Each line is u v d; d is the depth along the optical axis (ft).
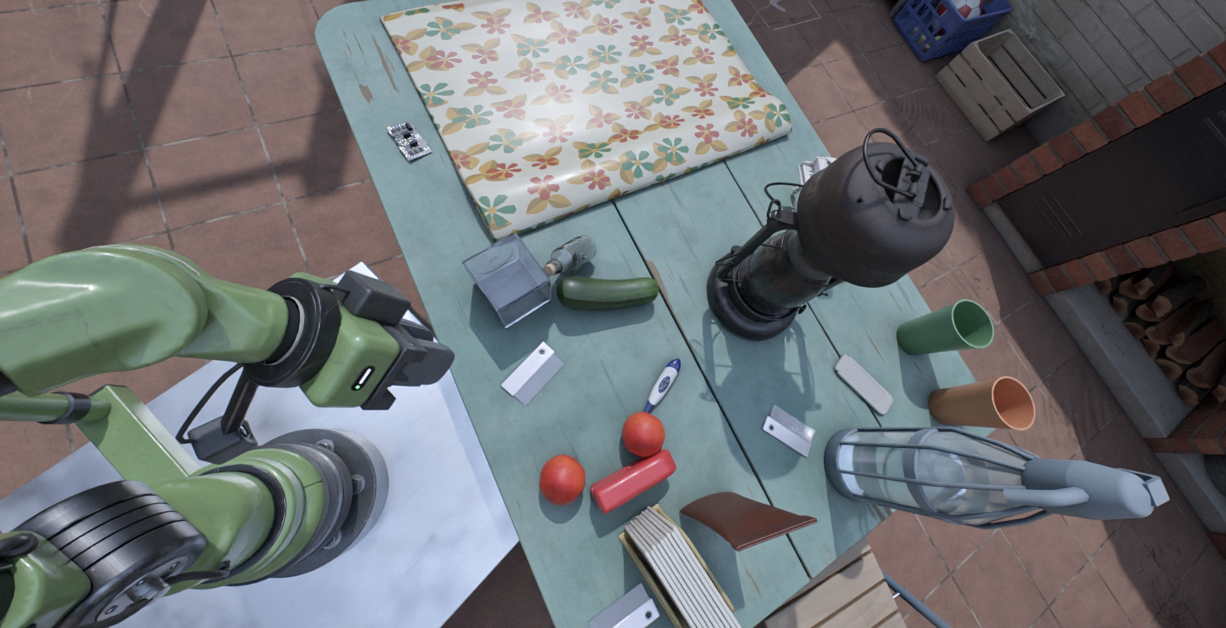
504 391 1.671
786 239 1.602
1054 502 1.036
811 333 2.076
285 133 4.216
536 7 2.270
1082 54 6.254
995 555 4.615
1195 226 4.478
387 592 1.722
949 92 6.894
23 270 0.496
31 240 3.468
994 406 1.770
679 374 1.856
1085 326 5.707
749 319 1.908
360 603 1.692
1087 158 5.016
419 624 1.714
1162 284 5.859
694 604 1.246
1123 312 5.843
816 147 2.468
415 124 1.929
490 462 1.585
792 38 6.442
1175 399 5.665
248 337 0.690
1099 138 4.854
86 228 3.582
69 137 3.760
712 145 2.209
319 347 0.754
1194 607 5.008
